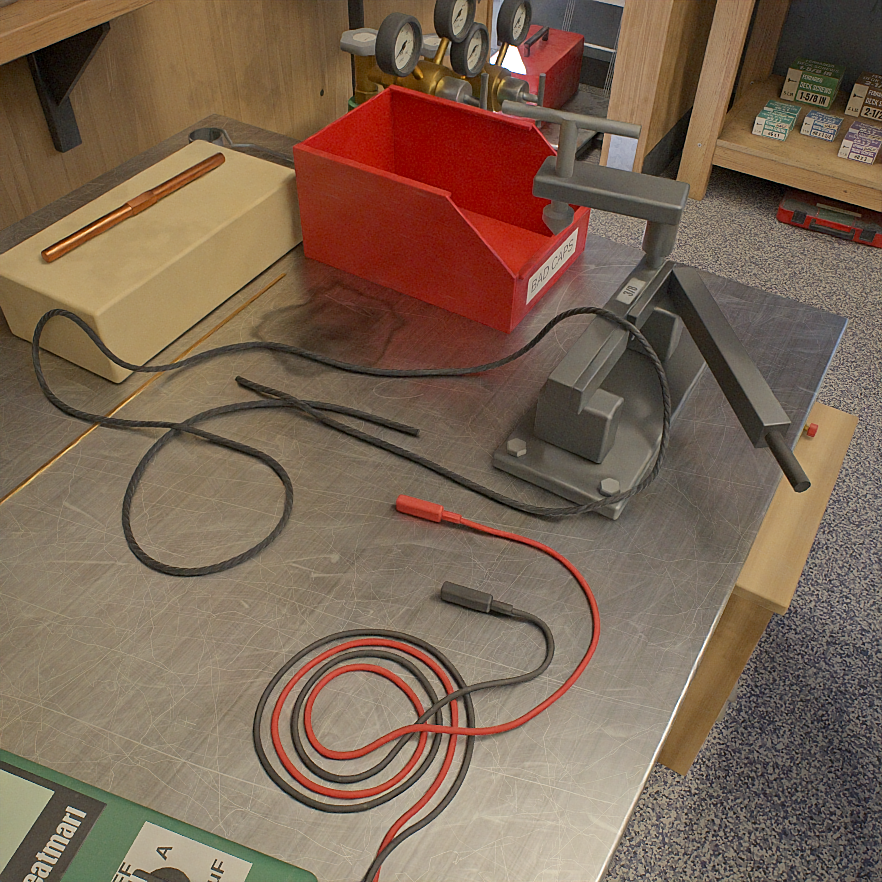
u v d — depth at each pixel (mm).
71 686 449
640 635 478
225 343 650
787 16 2655
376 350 647
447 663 460
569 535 527
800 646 1502
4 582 494
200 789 413
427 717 434
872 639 1514
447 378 626
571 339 661
